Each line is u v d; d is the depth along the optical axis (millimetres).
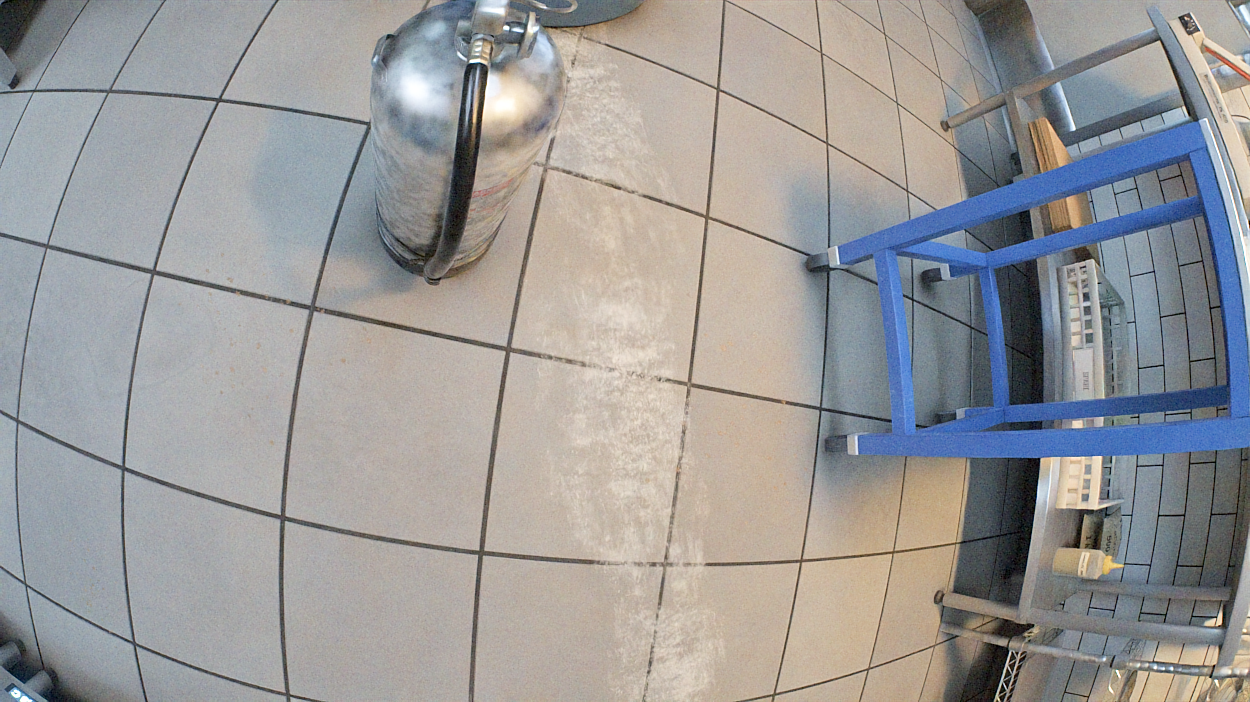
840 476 993
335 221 661
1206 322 825
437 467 689
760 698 865
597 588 763
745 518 888
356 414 649
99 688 337
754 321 940
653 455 829
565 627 733
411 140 360
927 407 1141
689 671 809
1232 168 466
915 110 1306
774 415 936
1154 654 721
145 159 509
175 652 450
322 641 574
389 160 405
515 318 764
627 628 774
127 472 469
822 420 985
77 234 441
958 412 1083
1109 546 875
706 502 859
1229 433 283
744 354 922
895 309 813
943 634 1130
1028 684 897
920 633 1083
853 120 1154
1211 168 282
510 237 771
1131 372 1088
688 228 904
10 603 252
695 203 917
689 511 844
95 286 462
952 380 1202
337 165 665
